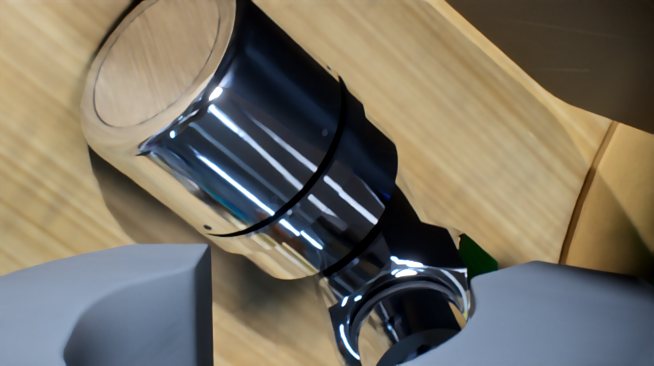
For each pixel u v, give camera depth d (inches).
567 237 16.39
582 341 7.18
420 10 14.73
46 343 7.16
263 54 12.10
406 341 12.44
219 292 14.33
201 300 9.09
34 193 13.12
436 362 6.91
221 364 14.54
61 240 13.36
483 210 15.74
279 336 14.81
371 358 12.58
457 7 14.48
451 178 15.43
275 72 12.17
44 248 13.30
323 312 13.36
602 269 16.64
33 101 12.91
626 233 16.69
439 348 7.05
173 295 8.50
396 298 12.71
